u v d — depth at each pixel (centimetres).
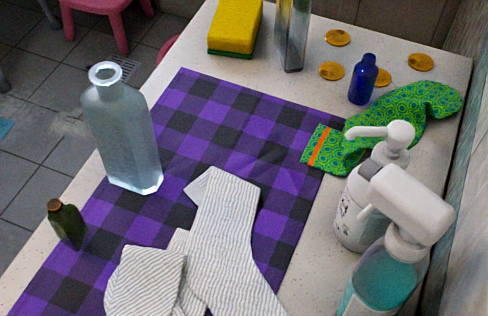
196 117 70.4
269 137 68.7
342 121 70.6
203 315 54.4
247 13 78.3
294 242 59.8
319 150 67.2
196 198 62.5
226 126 69.6
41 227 60.4
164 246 59.2
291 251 59.1
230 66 76.4
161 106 71.4
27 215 149.0
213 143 67.9
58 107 172.9
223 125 69.7
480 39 82.4
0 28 194.9
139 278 55.5
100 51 188.9
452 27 150.2
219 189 62.5
